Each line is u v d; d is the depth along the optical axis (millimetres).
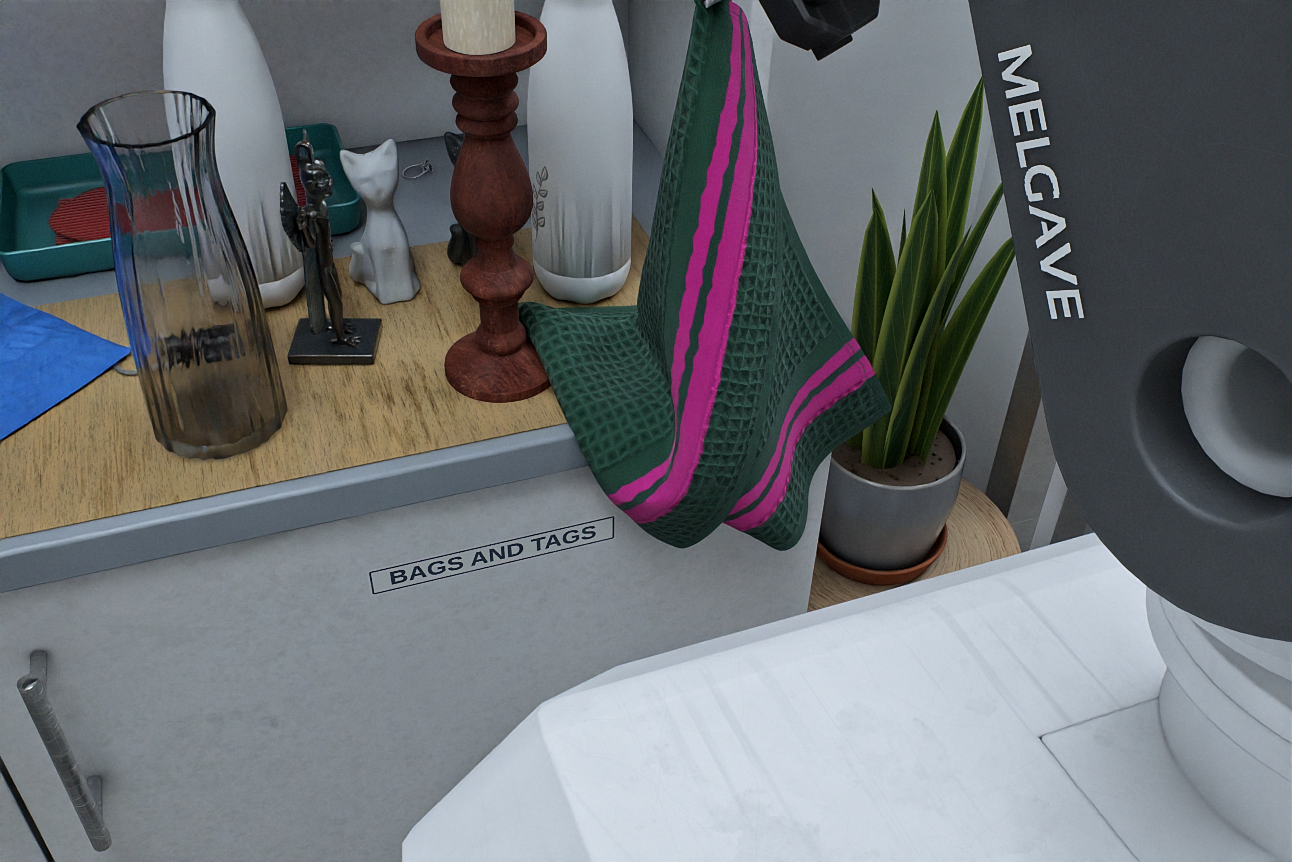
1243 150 90
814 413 833
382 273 865
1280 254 90
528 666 919
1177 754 173
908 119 1257
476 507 803
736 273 712
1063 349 110
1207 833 163
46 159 969
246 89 768
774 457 797
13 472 735
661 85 1029
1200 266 96
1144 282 101
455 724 931
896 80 1223
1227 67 89
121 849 889
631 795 168
